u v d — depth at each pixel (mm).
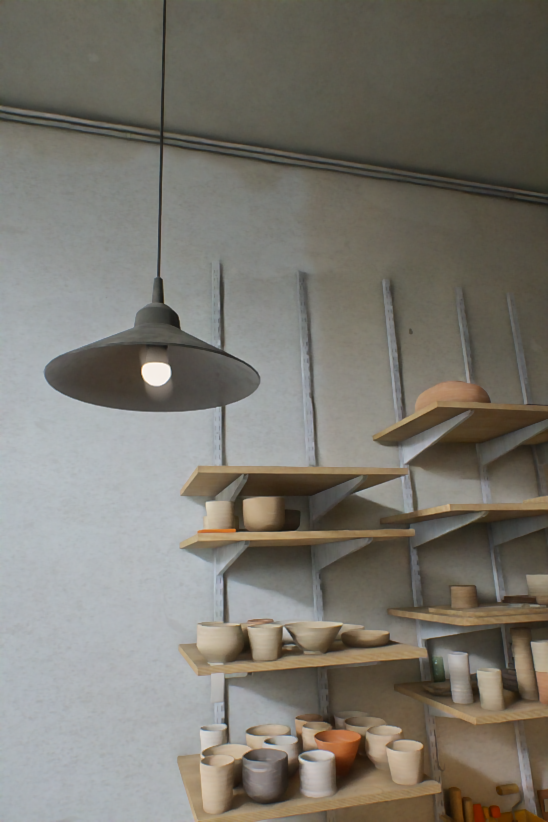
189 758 1522
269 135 2151
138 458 1755
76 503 1672
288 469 1398
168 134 2086
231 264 2030
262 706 1650
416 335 2153
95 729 1526
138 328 857
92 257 1899
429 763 1728
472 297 2274
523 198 2477
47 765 1476
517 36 1782
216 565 1708
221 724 1512
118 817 1485
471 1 1665
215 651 1254
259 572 1754
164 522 1722
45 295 1821
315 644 1336
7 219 1859
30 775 1460
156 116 2042
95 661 1571
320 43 1781
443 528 1712
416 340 2146
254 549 1770
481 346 2218
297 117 2070
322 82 1925
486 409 1608
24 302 1797
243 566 1747
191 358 988
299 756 1295
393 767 1306
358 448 1959
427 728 1747
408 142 2213
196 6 1650
